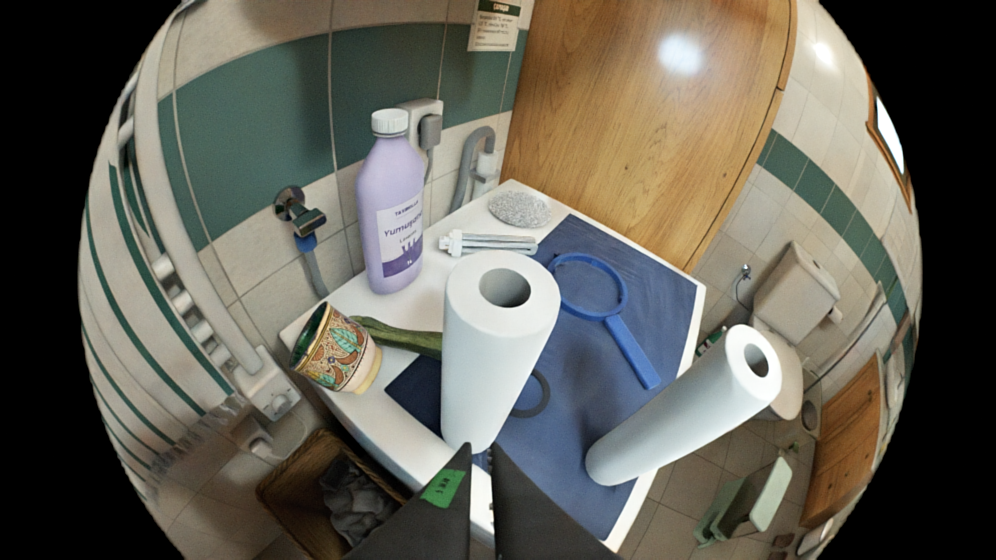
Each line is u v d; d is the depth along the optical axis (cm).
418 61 39.3
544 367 41.5
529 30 53.9
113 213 8.0
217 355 26.9
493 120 64.6
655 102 49.6
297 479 59.5
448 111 51.6
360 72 32.9
